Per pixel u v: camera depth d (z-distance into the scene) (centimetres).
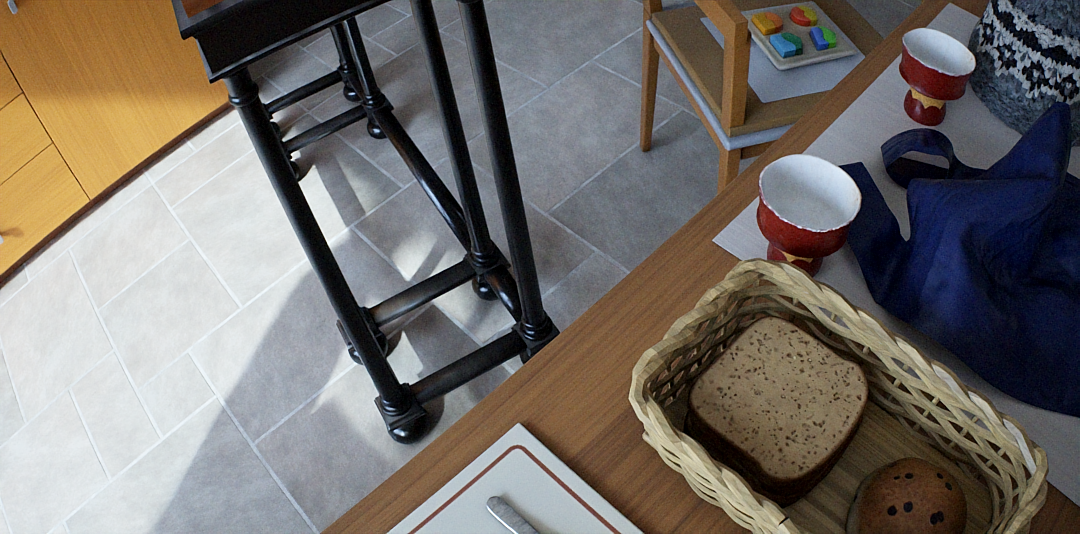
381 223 178.1
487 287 155.6
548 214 172.8
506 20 227.1
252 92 79.1
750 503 41.8
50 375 162.2
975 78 71.2
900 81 74.7
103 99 180.9
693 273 62.4
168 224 190.1
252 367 156.4
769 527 41.4
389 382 126.0
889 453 48.6
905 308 53.1
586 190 175.9
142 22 177.5
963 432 45.2
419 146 193.9
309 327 161.3
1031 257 54.1
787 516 40.7
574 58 209.5
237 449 143.7
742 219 65.1
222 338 162.6
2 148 163.7
